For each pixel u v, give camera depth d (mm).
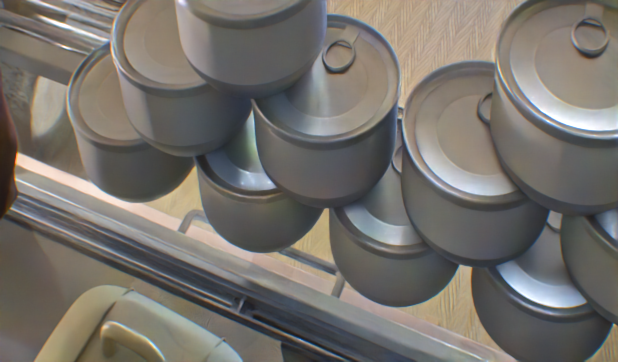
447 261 498
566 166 397
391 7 2777
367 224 494
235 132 519
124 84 502
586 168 395
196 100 489
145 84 484
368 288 503
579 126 392
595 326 465
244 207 511
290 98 481
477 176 445
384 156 486
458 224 444
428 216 455
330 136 463
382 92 482
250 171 520
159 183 554
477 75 487
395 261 484
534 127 396
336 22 517
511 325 472
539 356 475
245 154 528
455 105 475
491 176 445
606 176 397
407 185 466
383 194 508
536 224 454
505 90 405
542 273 473
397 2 2791
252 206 509
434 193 443
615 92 405
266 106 477
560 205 411
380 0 2799
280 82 463
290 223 523
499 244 449
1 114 510
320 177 472
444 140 460
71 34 674
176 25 519
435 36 2692
